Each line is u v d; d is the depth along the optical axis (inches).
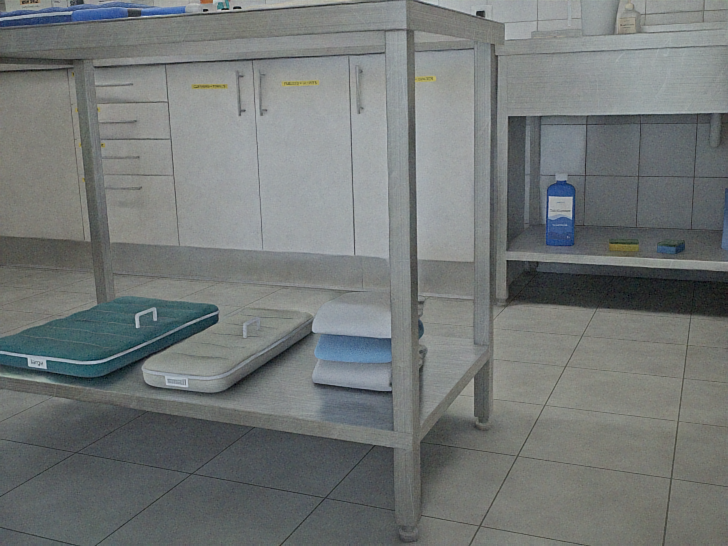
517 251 111.00
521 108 105.96
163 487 63.76
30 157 141.46
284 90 120.04
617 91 101.01
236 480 64.57
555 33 124.95
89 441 72.74
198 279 135.90
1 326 110.88
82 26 55.03
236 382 63.35
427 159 113.72
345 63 115.49
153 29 52.93
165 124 129.31
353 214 120.04
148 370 62.54
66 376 66.01
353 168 118.34
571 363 89.51
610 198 127.50
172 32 52.42
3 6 151.94
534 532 55.78
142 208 134.43
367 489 62.49
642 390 81.03
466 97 109.81
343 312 61.20
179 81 126.68
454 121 111.12
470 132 110.58
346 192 119.55
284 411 57.41
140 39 53.47
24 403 82.35
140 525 58.19
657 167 123.89
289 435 72.79
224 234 129.26
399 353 52.26
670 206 124.32
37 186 142.20
